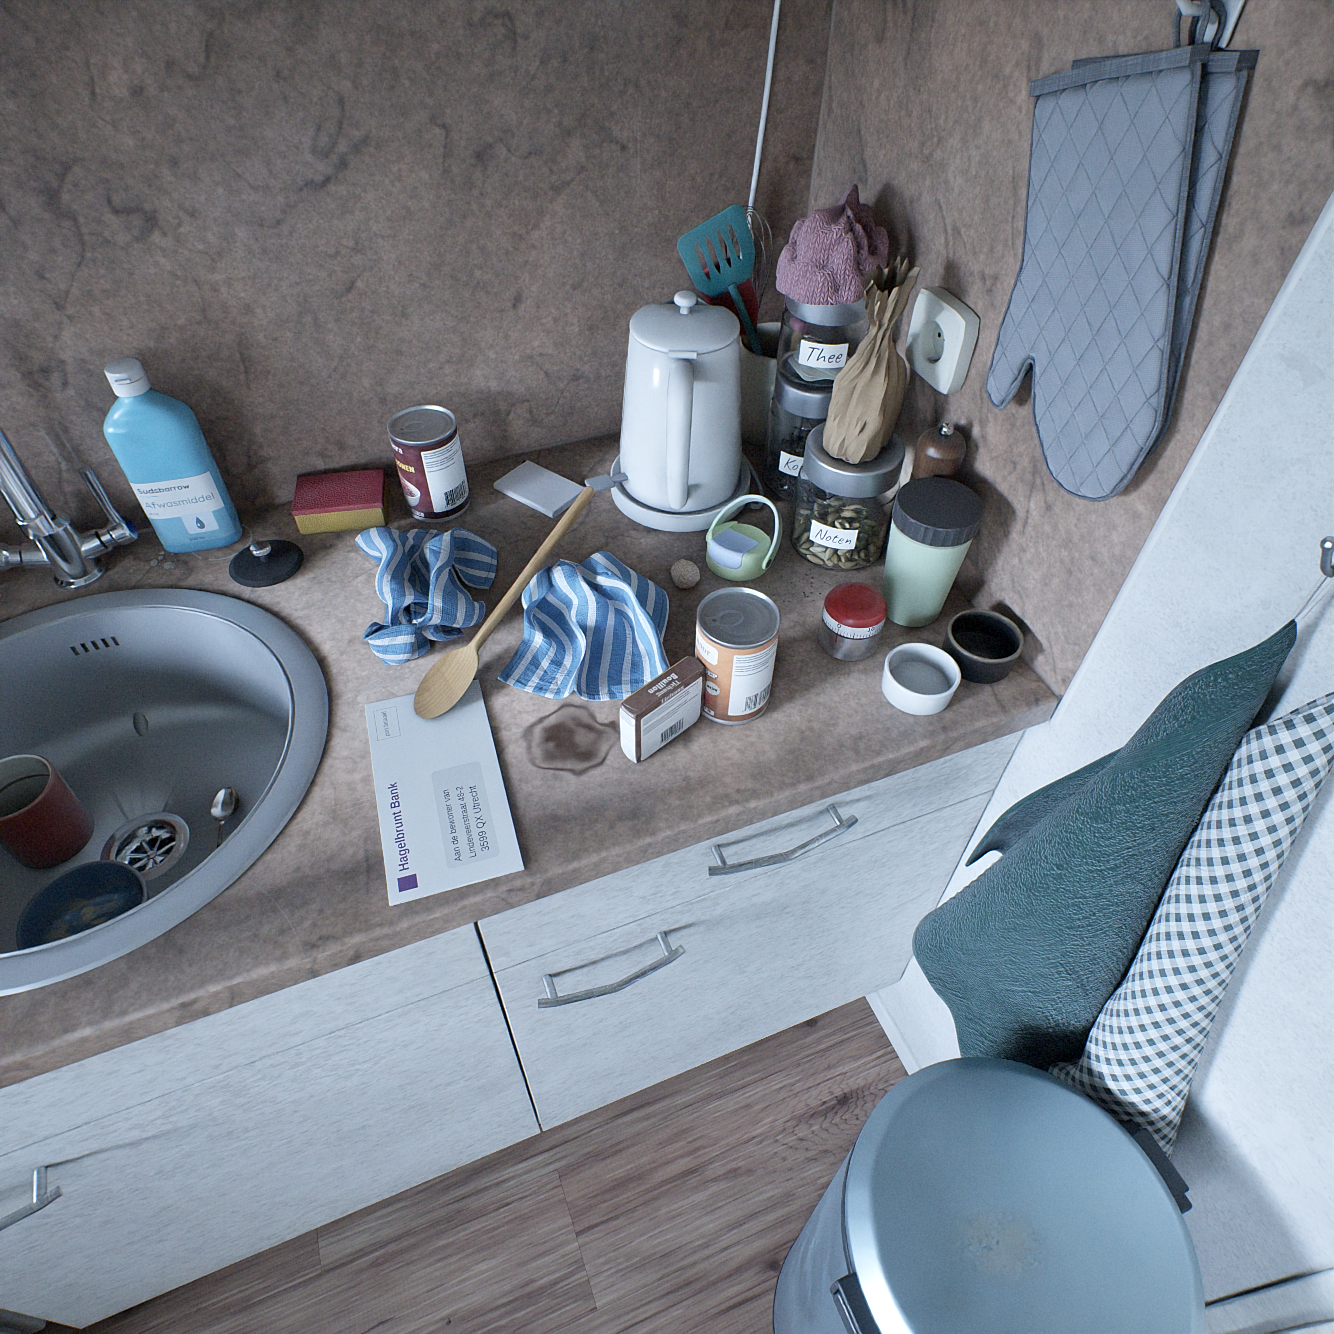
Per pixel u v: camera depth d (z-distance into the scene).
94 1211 0.908
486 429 1.104
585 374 1.103
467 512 1.061
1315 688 0.633
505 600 0.887
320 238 0.886
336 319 0.945
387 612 0.940
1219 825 0.687
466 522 1.048
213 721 1.039
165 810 0.962
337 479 1.040
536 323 1.032
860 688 0.882
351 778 0.802
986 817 1.071
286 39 0.769
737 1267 1.305
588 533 1.038
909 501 0.856
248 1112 0.885
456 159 0.883
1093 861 0.764
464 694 0.867
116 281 0.846
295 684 0.872
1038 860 0.814
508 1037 1.000
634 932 0.934
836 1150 1.410
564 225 0.967
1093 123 0.635
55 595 0.957
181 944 0.695
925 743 0.838
